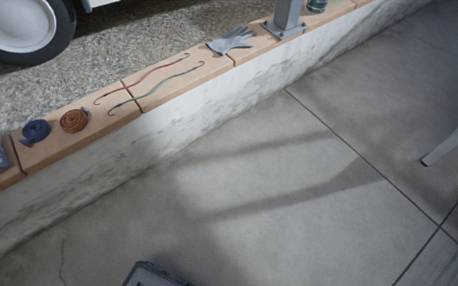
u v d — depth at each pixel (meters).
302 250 1.037
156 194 1.149
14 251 0.995
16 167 0.760
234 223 1.091
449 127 1.402
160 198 1.140
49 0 1.347
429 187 1.199
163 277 0.895
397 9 1.752
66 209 1.034
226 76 1.095
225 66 1.026
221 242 1.047
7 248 0.964
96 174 1.006
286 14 1.080
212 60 1.036
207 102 1.140
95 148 0.907
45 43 1.503
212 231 1.070
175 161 1.241
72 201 1.024
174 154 1.261
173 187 1.170
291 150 1.291
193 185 1.178
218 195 1.156
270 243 1.050
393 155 1.291
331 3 1.309
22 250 0.999
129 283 0.886
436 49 1.789
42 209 0.944
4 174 0.746
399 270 0.999
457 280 0.979
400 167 1.255
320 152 1.289
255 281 0.972
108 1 1.526
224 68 1.030
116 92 0.932
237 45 1.075
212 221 1.093
